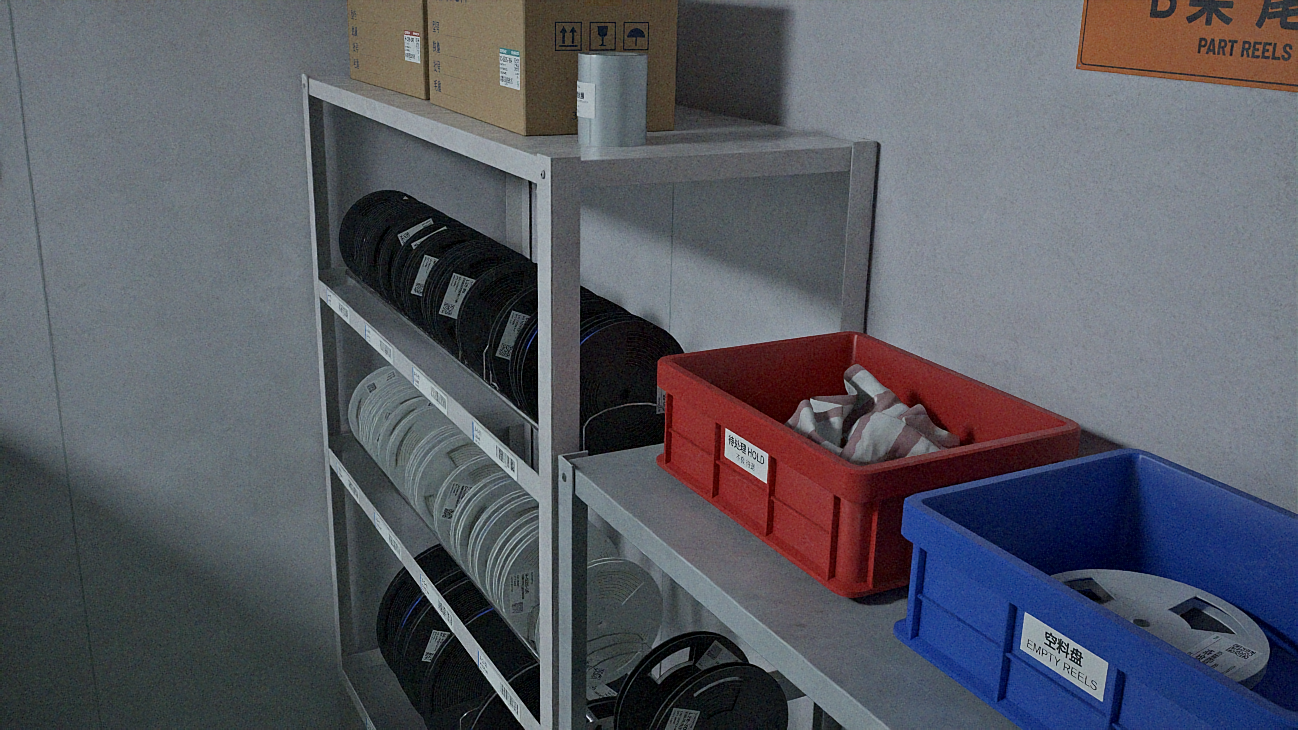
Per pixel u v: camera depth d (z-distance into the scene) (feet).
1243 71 3.389
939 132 4.515
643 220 6.657
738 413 3.786
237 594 7.966
